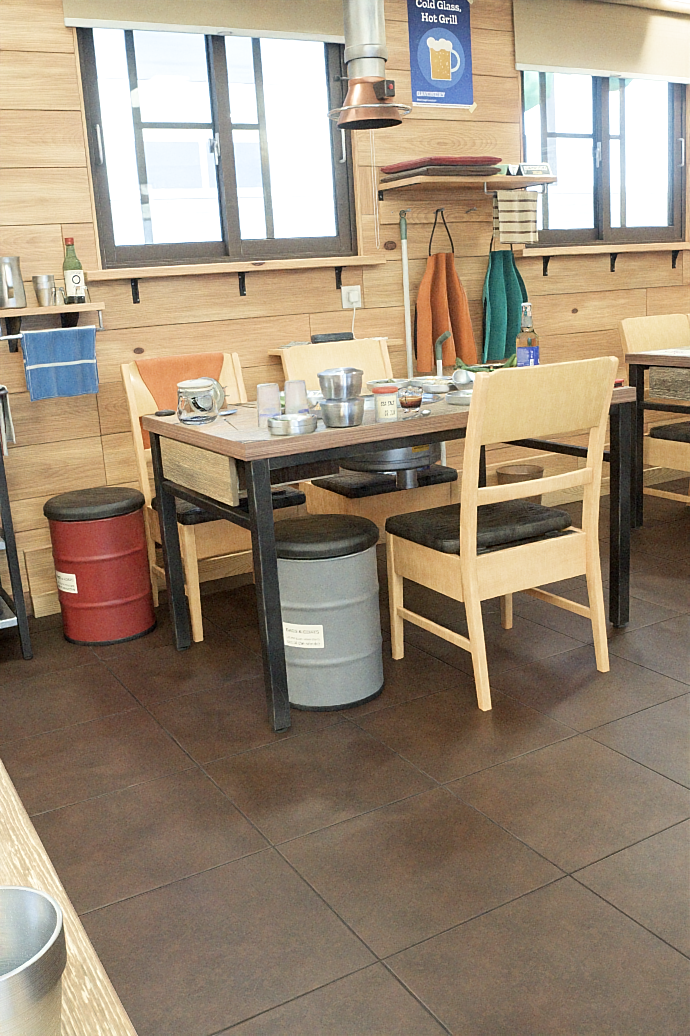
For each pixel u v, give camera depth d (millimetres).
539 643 2821
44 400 3254
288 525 2519
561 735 2254
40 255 3162
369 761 2192
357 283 3773
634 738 2215
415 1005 1436
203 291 3466
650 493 3950
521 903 1658
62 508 2930
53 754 2315
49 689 2706
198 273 3373
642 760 2114
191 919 1670
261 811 2009
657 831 1842
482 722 2347
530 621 3002
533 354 2897
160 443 2702
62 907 552
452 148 3878
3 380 3176
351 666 2451
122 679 2748
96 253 3254
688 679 2509
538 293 4230
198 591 2980
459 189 3902
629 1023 1370
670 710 2341
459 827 1904
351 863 1808
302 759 2220
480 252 4037
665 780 2024
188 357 3326
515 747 2212
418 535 2540
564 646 2786
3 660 2947
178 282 3414
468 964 1517
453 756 2190
